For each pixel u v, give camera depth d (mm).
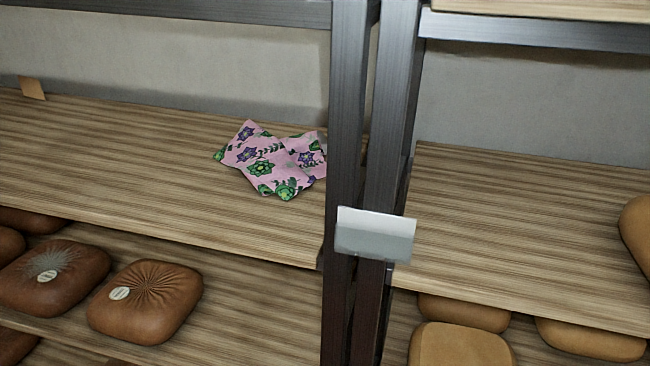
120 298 818
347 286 559
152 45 1005
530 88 829
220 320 877
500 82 839
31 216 1065
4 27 1094
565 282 522
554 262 555
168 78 1038
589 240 601
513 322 896
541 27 383
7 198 660
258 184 686
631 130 818
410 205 669
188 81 1027
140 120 954
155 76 1045
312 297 942
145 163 769
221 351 810
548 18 378
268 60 946
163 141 857
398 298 948
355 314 574
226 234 587
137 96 1089
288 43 915
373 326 576
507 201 689
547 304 490
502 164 811
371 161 453
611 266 551
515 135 882
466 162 813
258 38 927
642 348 776
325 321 597
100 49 1049
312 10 429
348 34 394
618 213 667
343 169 467
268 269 1020
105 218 622
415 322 888
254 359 796
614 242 598
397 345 835
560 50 784
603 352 785
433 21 404
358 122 436
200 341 829
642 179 773
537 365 804
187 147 835
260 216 629
